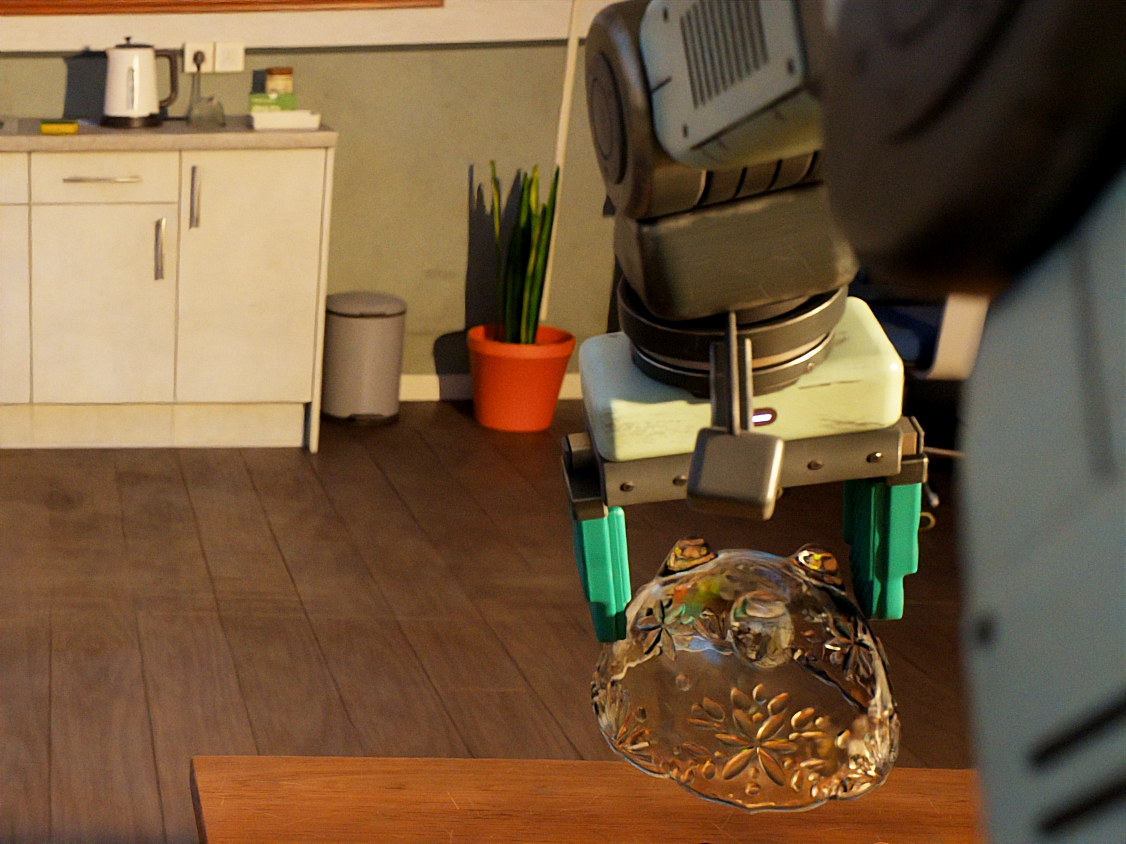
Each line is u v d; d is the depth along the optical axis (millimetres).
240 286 4183
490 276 4746
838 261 504
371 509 3853
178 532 3701
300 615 3210
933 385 4594
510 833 1031
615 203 521
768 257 506
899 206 196
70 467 4211
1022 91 169
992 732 167
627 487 570
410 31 4529
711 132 416
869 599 602
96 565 3494
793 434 547
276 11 4501
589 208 4680
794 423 544
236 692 2864
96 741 2682
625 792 1083
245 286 4183
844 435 547
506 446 4362
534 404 4466
